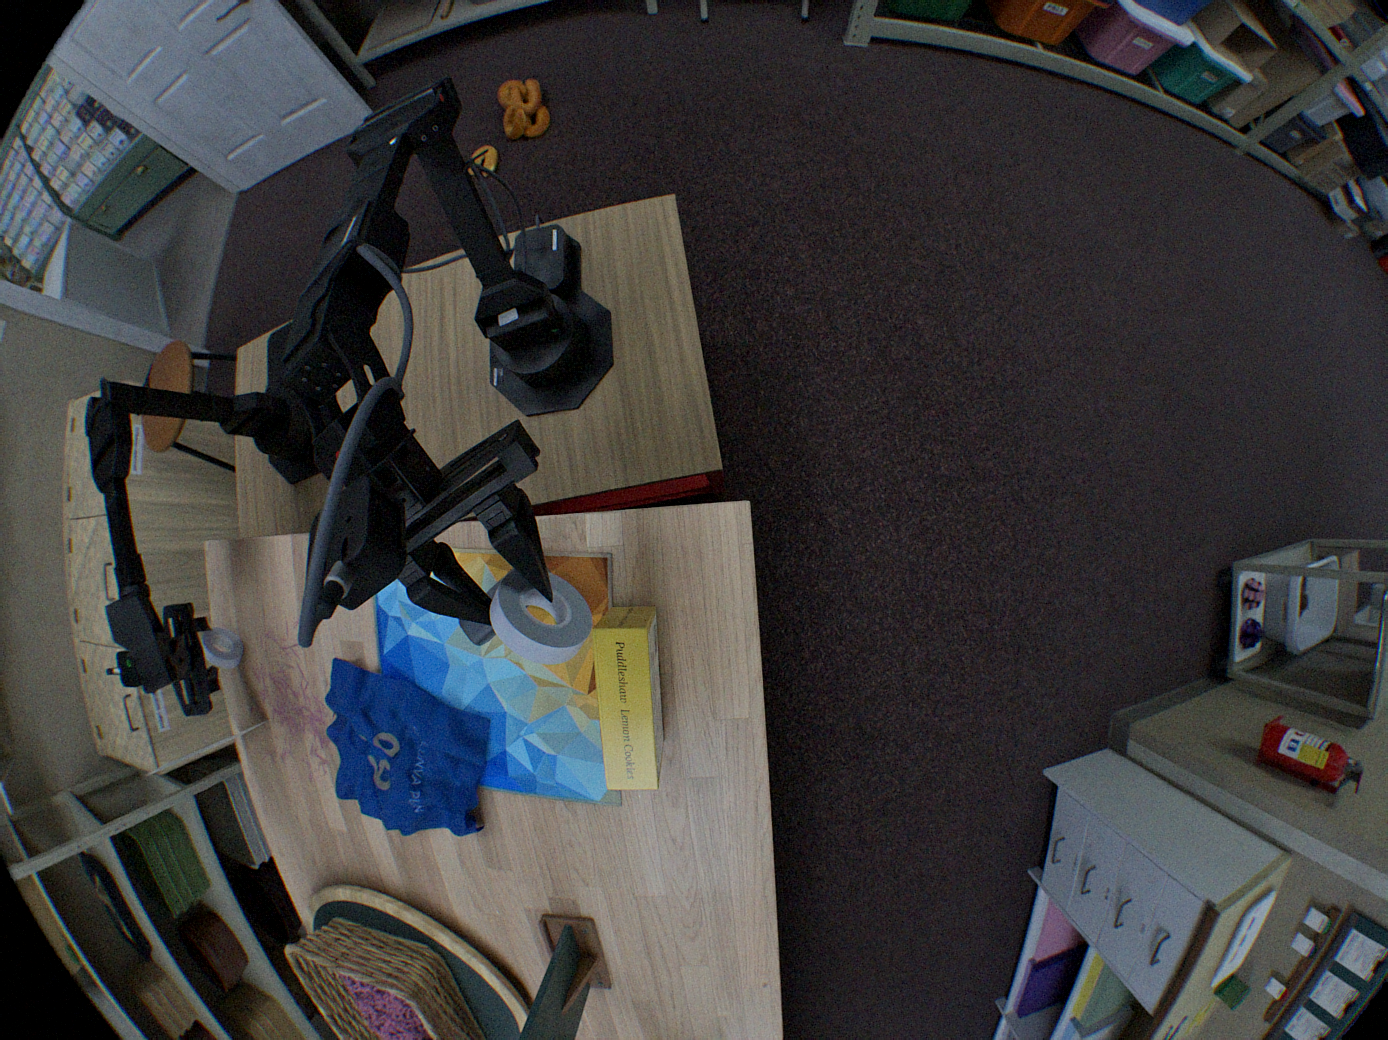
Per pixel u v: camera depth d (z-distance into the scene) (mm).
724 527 543
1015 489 1449
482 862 526
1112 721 1416
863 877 1402
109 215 1223
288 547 539
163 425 825
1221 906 535
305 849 521
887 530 1443
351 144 303
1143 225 1492
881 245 1475
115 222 1312
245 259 1473
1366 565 1446
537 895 524
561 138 1487
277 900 1091
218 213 1485
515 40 1509
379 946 458
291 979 1073
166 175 1318
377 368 233
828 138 1490
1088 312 1473
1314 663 1124
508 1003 476
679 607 540
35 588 536
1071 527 1446
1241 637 1277
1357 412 1479
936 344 1464
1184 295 1482
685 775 533
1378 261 1539
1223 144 1526
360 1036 388
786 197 1479
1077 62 1378
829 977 1383
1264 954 446
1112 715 1419
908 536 1443
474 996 475
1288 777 680
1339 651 1089
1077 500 1449
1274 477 1458
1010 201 1486
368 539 173
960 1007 1371
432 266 492
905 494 1447
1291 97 983
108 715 711
